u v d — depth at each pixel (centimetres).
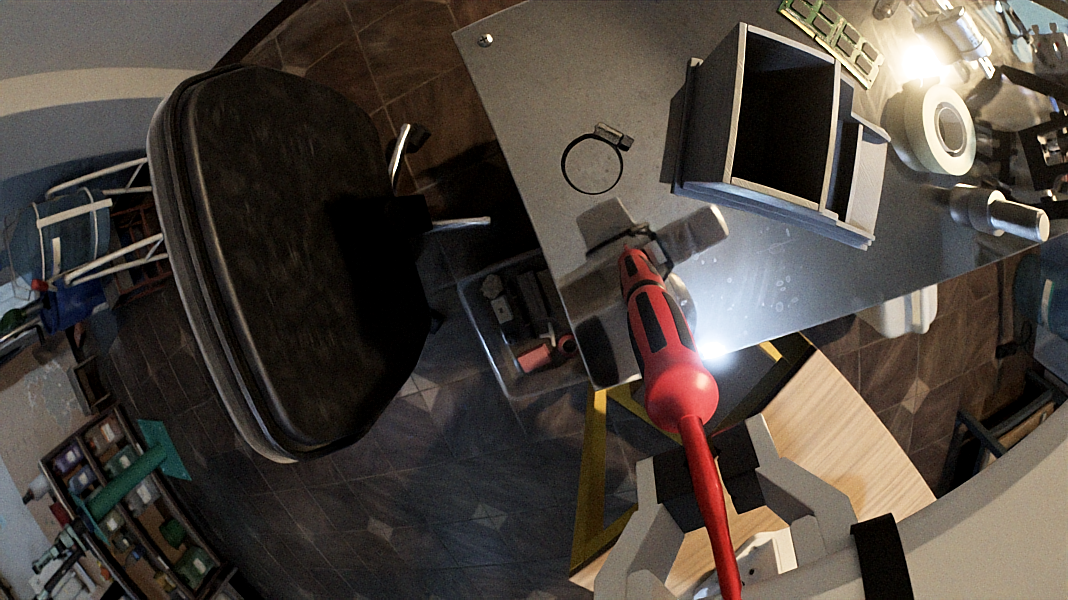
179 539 209.5
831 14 12.4
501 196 106.2
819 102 10.5
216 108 21.9
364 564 187.7
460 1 83.3
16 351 109.4
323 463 159.9
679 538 9.7
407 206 61.5
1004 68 8.2
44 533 110.8
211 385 156.3
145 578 184.2
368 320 45.0
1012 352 84.8
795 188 13.0
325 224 38.5
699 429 10.2
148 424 185.2
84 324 169.0
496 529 157.7
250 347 26.2
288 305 31.1
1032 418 73.3
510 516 153.0
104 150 67.0
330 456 157.2
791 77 11.9
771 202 15.0
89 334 171.2
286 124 31.9
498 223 103.6
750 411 41.0
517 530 155.8
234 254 24.9
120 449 200.9
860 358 105.9
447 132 100.6
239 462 175.0
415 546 171.8
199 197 21.7
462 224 99.8
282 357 29.4
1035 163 9.5
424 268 117.9
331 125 40.8
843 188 15.6
